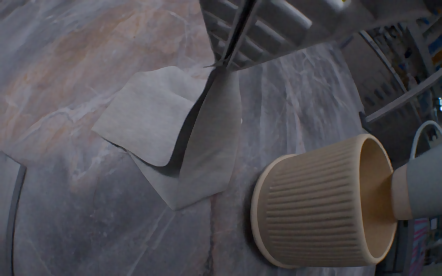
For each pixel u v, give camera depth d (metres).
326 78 0.458
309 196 0.142
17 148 0.144
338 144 0.155
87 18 0.254
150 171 0.204
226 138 0.170
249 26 0.066
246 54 0.090
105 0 0.287
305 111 0.350
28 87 0.174
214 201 0.218
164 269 0.165
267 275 0.198
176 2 0.353
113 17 0.275
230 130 0.168
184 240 0.187
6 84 0.155
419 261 0.605
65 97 0.195
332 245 0.111
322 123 0.360
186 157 0.163
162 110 0.226
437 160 0.073
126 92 0.229
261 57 0.087
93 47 0.237
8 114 0.148
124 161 0.198
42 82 0.186
